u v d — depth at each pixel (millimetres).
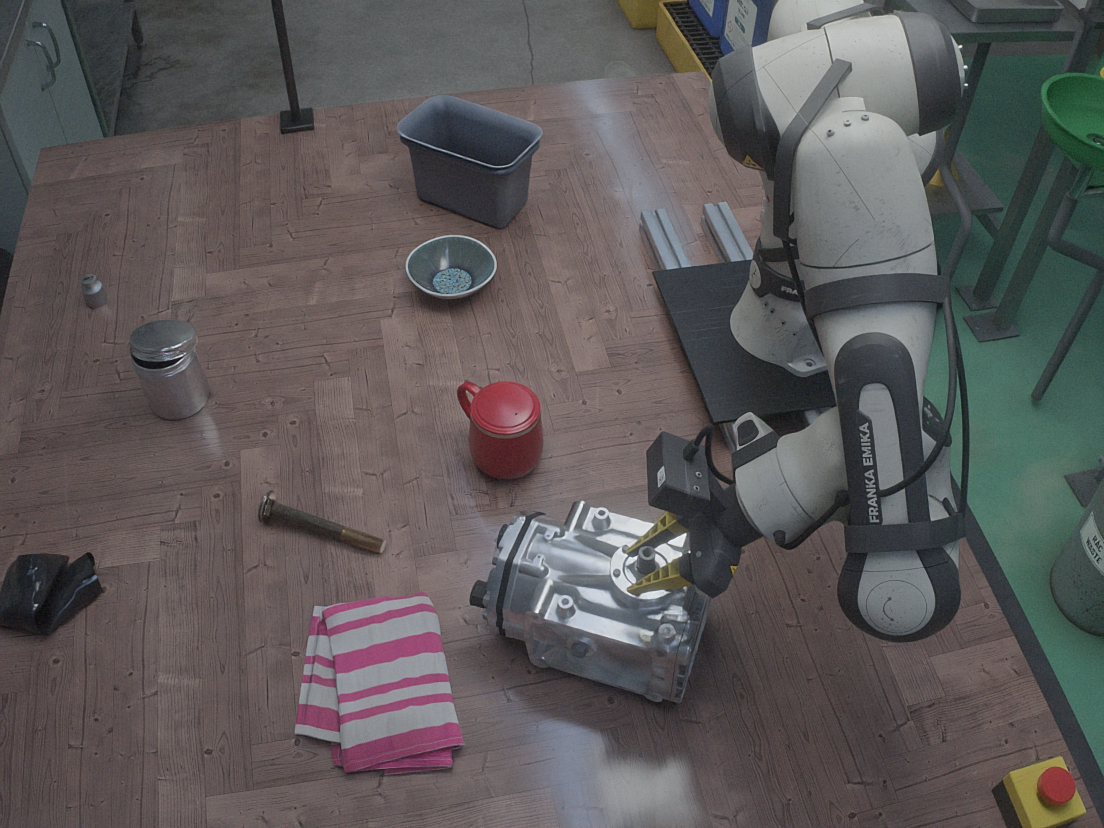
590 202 1644
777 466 869
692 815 1004
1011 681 1101
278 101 3424
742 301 1367
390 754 1021
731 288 1449
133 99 3440
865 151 729
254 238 1572
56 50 2343
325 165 1698
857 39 779
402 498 1256
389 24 3781
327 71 3553
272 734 1051
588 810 1007
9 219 2218
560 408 1357
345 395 1364
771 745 1054
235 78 3524
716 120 839
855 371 750
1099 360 2698
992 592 1179
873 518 766
